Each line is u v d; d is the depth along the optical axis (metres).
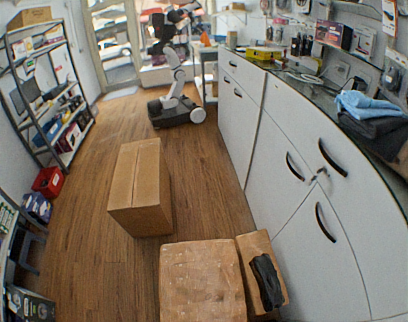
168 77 3.083
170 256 0.738
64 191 1.477
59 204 1.362
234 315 0.522
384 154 0.232
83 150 1.934
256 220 1.141
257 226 1.129
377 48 0.309
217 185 1.476
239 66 0.971
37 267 0.879
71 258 1.007
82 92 1.957
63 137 1.617
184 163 1.671
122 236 1.173
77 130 1.892
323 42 0.516
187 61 3.123
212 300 0.579
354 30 0.355
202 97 2.223
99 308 0.775
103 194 1.447
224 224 1.229
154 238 1.168
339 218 0.383
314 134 0.470
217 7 2.273
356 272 0.281
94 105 2.584
